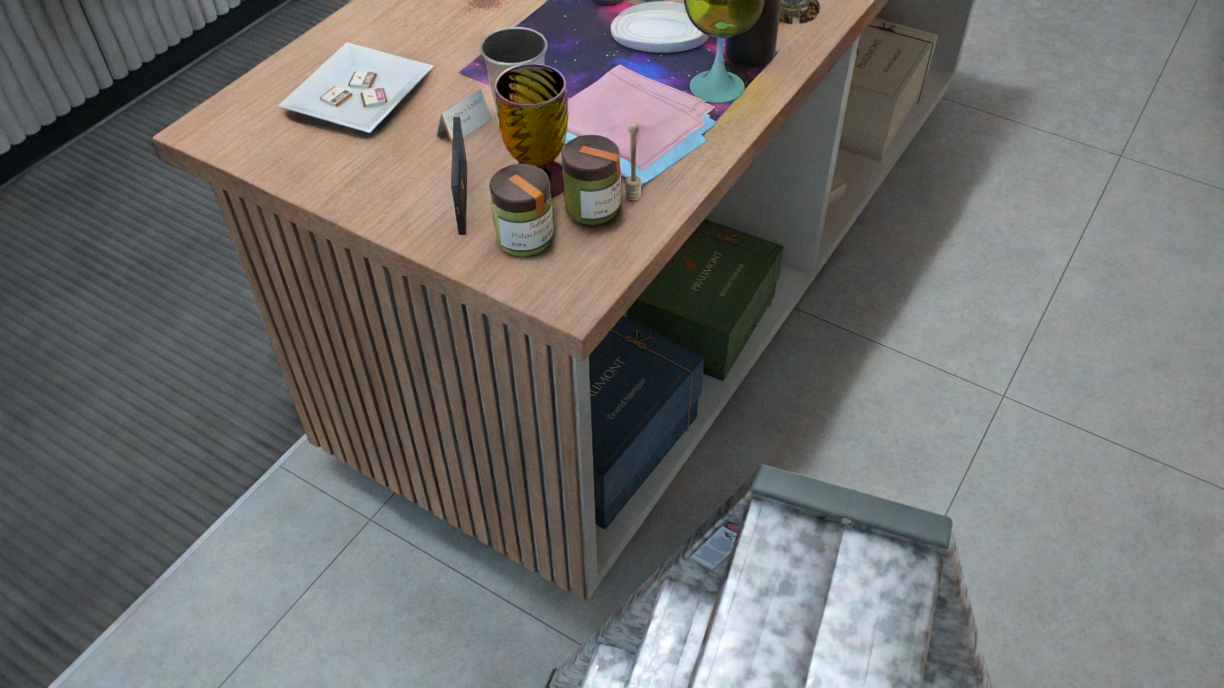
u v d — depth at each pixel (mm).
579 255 1274
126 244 2458
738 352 2041
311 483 2014
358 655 1783
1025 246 2432
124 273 2394
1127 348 2225
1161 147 2668
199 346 2246
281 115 1463
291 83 1513
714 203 1381
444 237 1297
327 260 1457
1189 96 2810
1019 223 2484
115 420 2117
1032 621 1816
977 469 2025
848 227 2328
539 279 1248
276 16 3100
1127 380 2167
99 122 2766
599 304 1220
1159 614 1823
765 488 1084
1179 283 2350
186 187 2591
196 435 2091
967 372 2184
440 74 1525
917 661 979
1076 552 1904
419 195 1349
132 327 2284
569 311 1213
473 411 1515
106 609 1843
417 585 1870
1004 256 2411
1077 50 2955
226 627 1819
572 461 1451
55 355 2232
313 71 1532
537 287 1239
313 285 1541
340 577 1881
